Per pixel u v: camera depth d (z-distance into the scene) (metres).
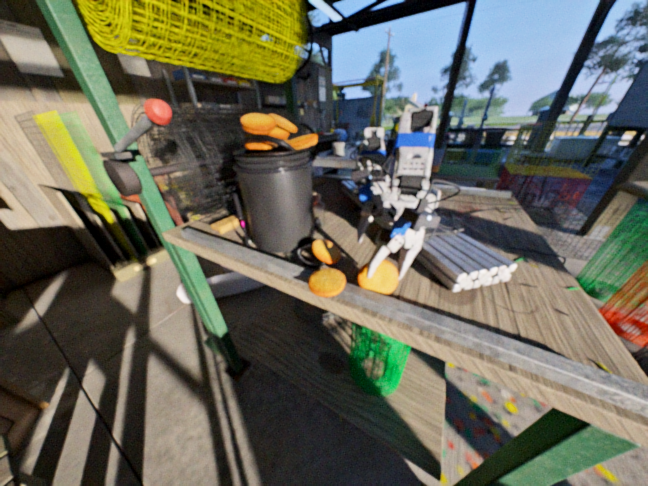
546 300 0.345
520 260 0.443
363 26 4.148
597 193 3.032
